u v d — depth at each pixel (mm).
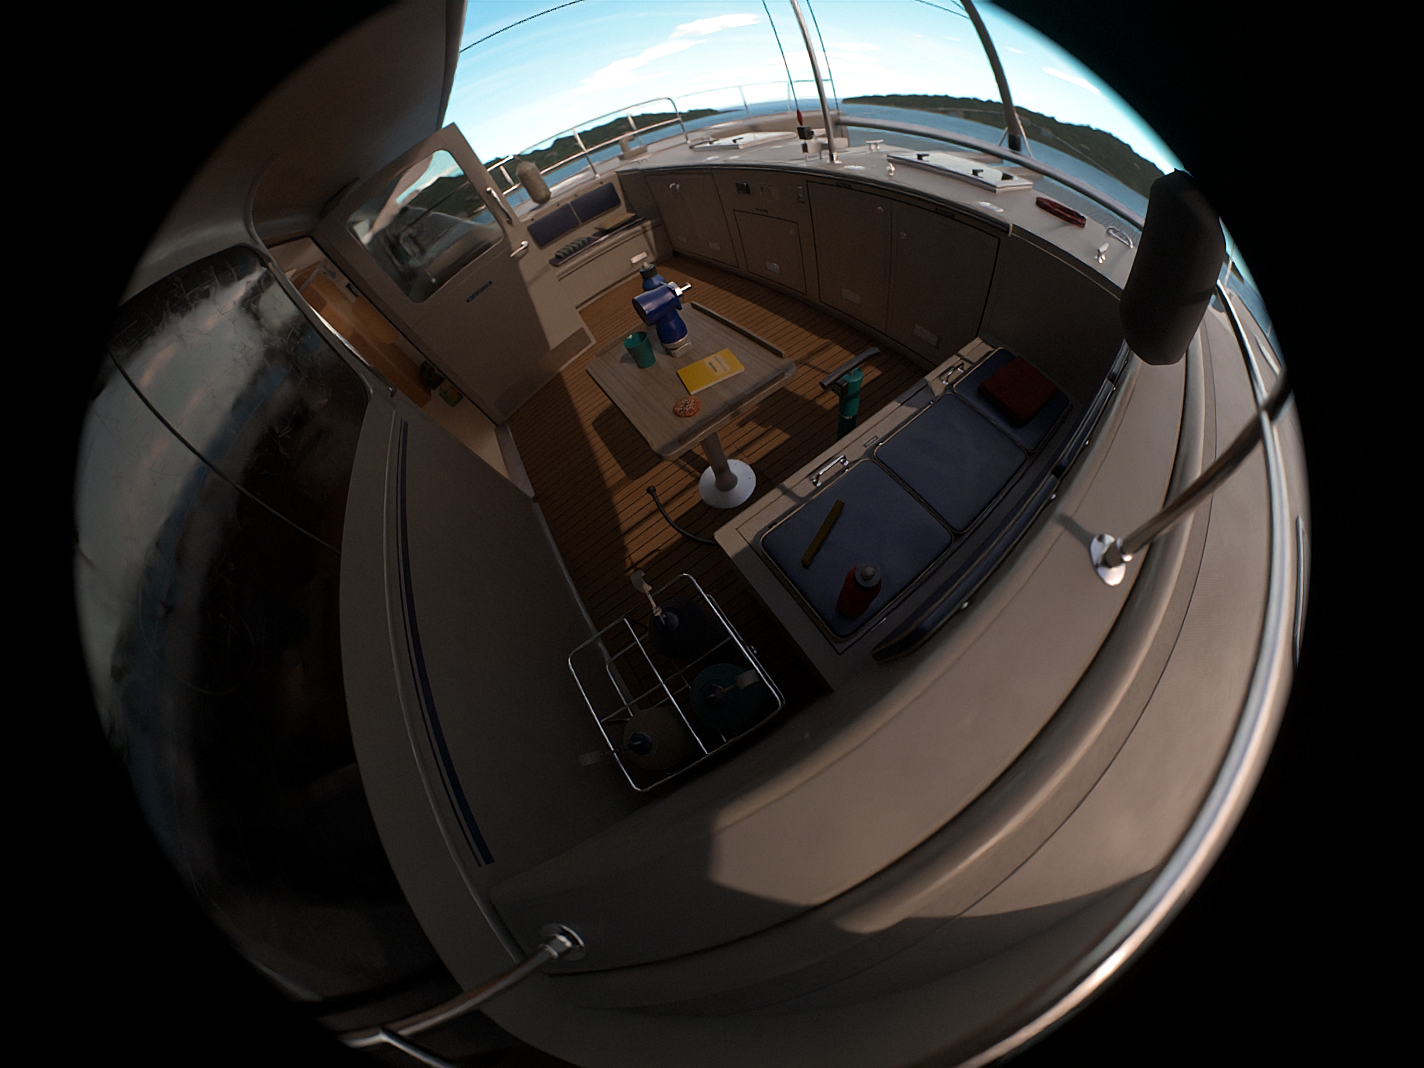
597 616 1515
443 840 340
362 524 602
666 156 1982
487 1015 114
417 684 540
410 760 400
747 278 2278
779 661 1239
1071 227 520
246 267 253
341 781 261
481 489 1386
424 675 571
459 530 1041
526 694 837
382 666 470
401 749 398
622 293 2680
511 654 898
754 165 1247
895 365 1595
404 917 181
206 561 190
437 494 1030
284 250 716
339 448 613
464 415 2639
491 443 2304
